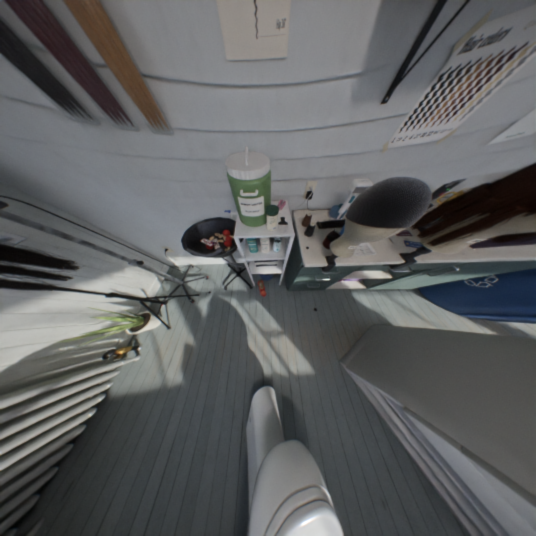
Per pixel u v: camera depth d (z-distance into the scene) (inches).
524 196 15.73
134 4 16.65
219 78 18.90
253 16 16.39
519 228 17.06
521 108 25.42
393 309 54.36
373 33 17.80
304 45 17.65
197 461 36.26
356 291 58.51
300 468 21.99
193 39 17.38
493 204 16.85
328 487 34.50
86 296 40.24
